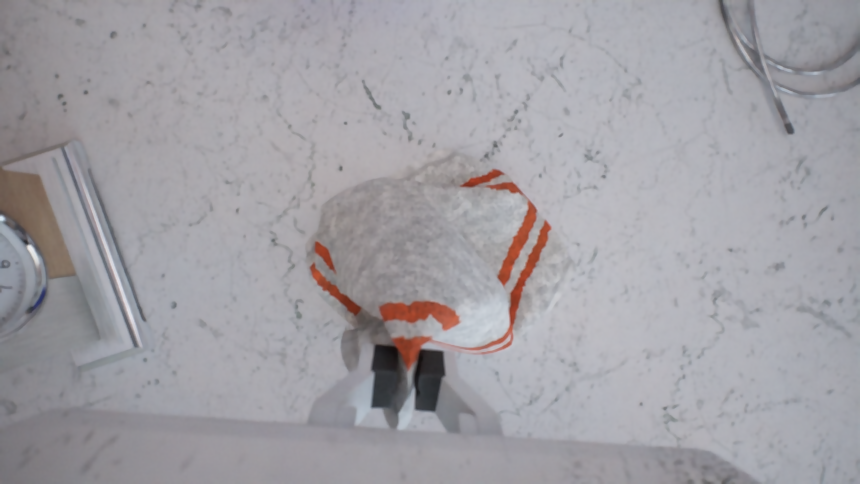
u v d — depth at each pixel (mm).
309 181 330
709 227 340
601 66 333
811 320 345
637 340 342
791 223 342
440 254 211
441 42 329
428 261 198
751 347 344
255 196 329
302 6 325
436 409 141
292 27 325
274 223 330
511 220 315
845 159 341
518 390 340
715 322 343
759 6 335
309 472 87
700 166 338
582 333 340
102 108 324
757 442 347
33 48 321
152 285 329
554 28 331
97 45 322
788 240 342
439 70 330
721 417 346
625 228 338
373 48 328
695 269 341
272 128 328
